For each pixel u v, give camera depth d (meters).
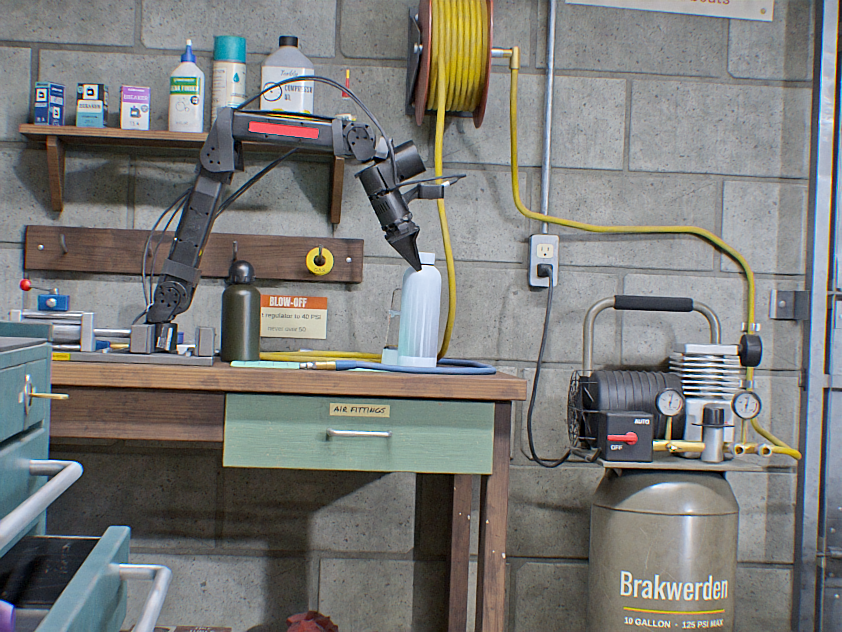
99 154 3.440
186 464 3.461
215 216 3.049
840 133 3.478
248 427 2.839
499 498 2.883
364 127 2.999
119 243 3.424
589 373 3.375
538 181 3.521
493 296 3.515
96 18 3.438
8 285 3.426
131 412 2.826
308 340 3.482
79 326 2.896
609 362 3.538
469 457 2.873
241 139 3.014
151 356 2.877
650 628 3.110
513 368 3.520
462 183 3.507
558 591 3.532
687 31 3.546
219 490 3.472
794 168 3.569
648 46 3.539
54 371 2.784
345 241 3.465
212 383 2.807
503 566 2.884
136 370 2.796
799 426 3.510
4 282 3.425
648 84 3.540
